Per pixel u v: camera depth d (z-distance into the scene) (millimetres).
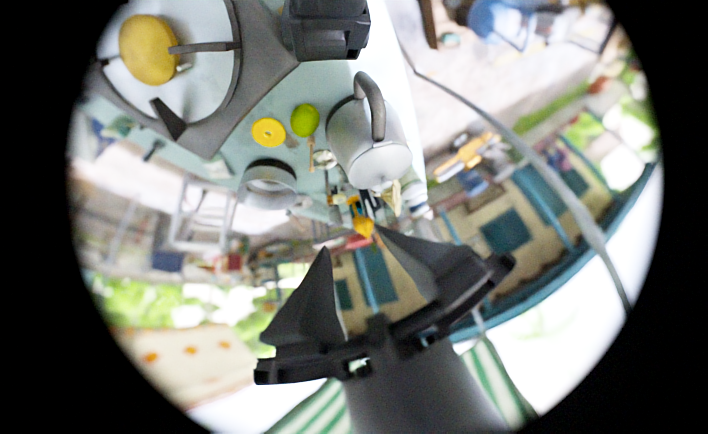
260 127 246
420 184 460
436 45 675
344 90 253
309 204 517
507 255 54
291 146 322
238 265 1929
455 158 1682
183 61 76
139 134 120
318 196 540
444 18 506
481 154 1561
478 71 952
